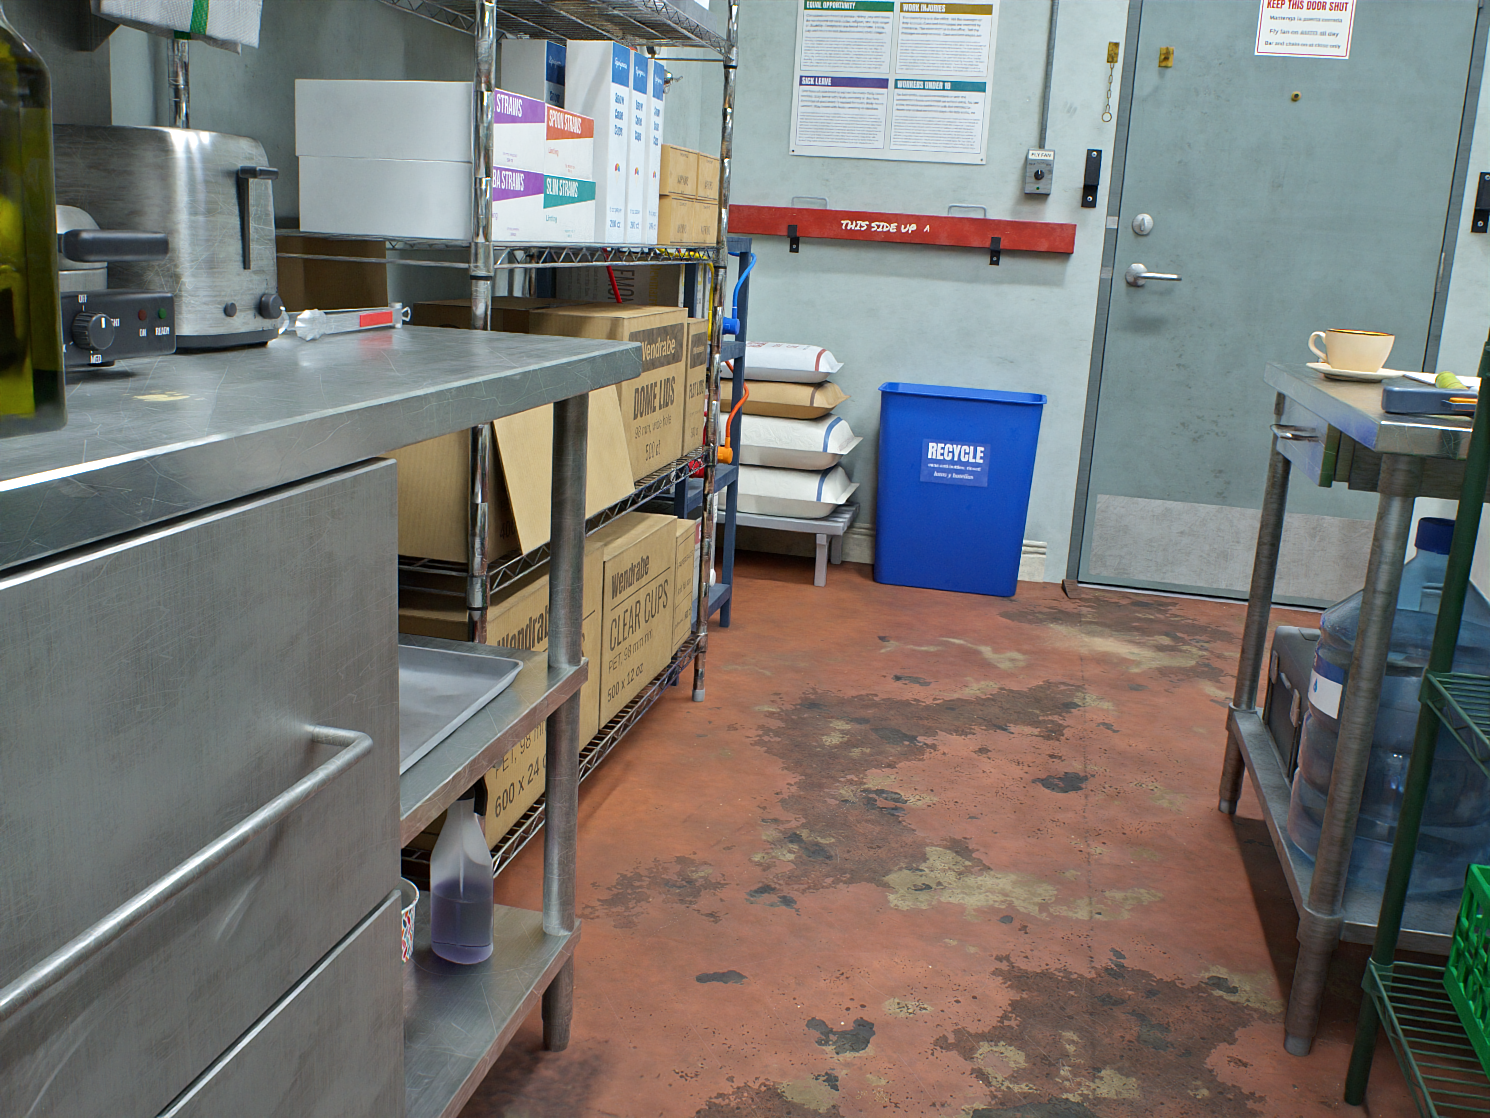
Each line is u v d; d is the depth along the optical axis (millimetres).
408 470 1714
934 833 2355
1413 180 3711
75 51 1508
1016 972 1911
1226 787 2494
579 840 2249
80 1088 668
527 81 2068
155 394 878
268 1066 851
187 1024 757
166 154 1084
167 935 731
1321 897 1681
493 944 1590
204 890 762
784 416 3924
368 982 982
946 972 1902
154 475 683
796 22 4006
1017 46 3878
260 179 1180
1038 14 3845
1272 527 2369
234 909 795
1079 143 3898
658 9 2250
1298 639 2303
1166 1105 1621
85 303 895
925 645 3462
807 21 3995
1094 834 2386
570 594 1518
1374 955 1590
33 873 621
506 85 2079
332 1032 934
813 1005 1801
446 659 1491
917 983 1869
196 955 760
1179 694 3185
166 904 727
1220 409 3970
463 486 1697
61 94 1495
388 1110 1038
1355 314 3825
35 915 624
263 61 1877
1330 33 3677
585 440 1487
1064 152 3913
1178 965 1952
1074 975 1911
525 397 1169
